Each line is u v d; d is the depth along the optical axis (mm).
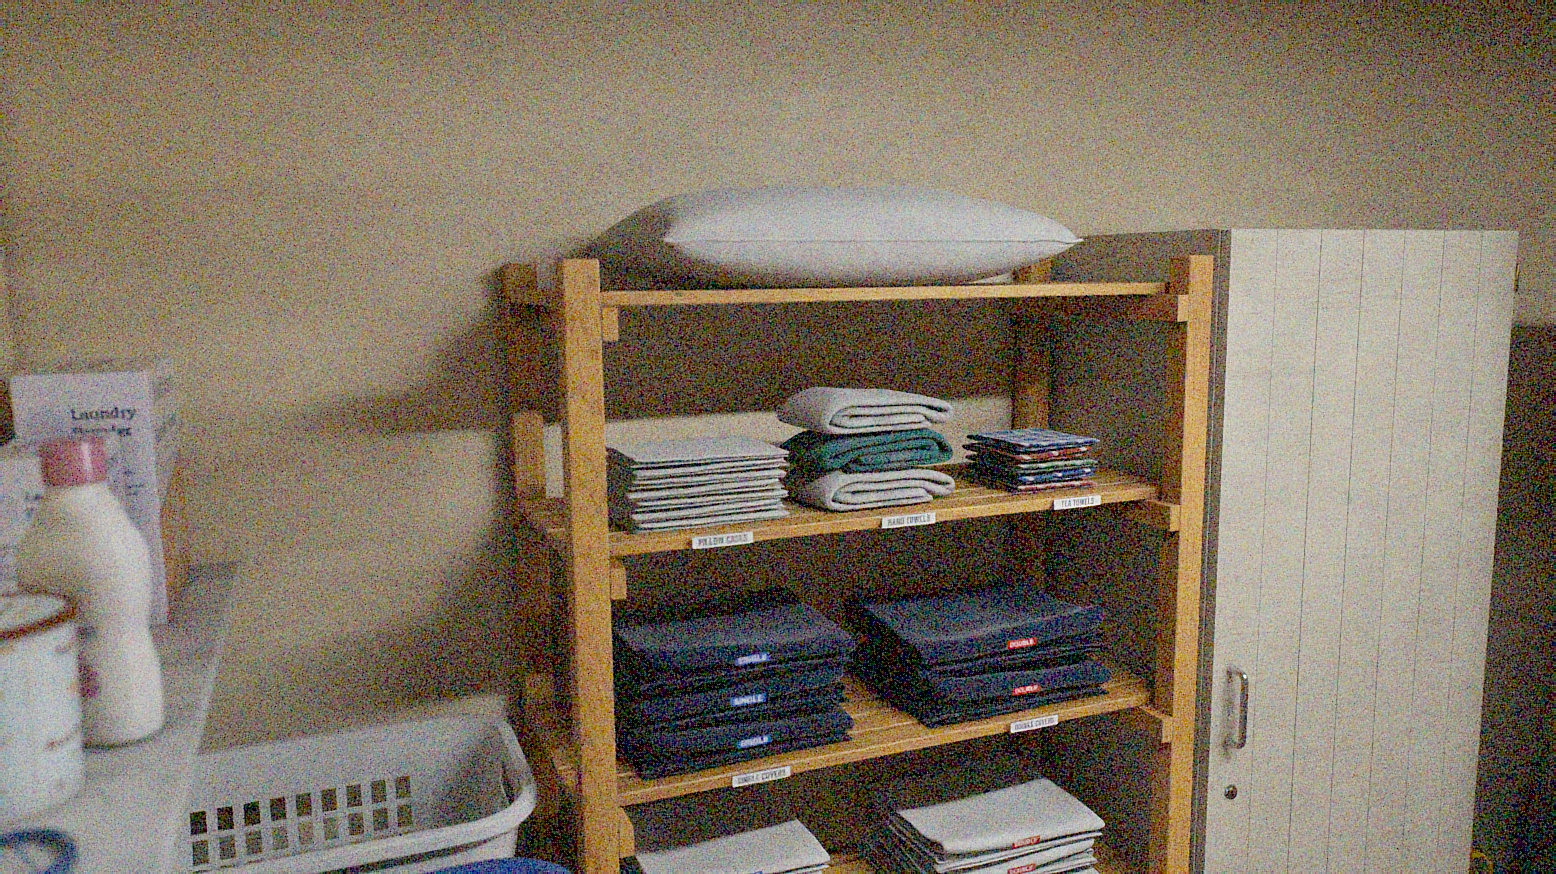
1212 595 1766
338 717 1733
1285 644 1829
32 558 957
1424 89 2445
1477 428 1942
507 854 1440
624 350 1834
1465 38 2473
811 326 1956
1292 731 1860
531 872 1270
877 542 2060
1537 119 2592
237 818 1593
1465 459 1943
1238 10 2226
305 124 1614
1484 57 2502
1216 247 1709
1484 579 1998
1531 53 2558
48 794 858
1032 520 2113
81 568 949
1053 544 2142
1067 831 1820
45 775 855
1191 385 1701
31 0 1472
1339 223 2398
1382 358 1834
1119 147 2157
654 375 1859
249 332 1619
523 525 1745
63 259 1521
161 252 1564
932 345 2054
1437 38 2441
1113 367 1948
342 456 1688
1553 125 2615
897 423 1641
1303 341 1763
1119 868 1935
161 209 1558
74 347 1539
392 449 1714
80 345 1541
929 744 1667
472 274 1728
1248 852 1856
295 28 1594
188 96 1554
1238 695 1803
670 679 1550
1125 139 2160
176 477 1476
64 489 954
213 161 1575
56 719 860
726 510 1551
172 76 1544
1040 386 2082
